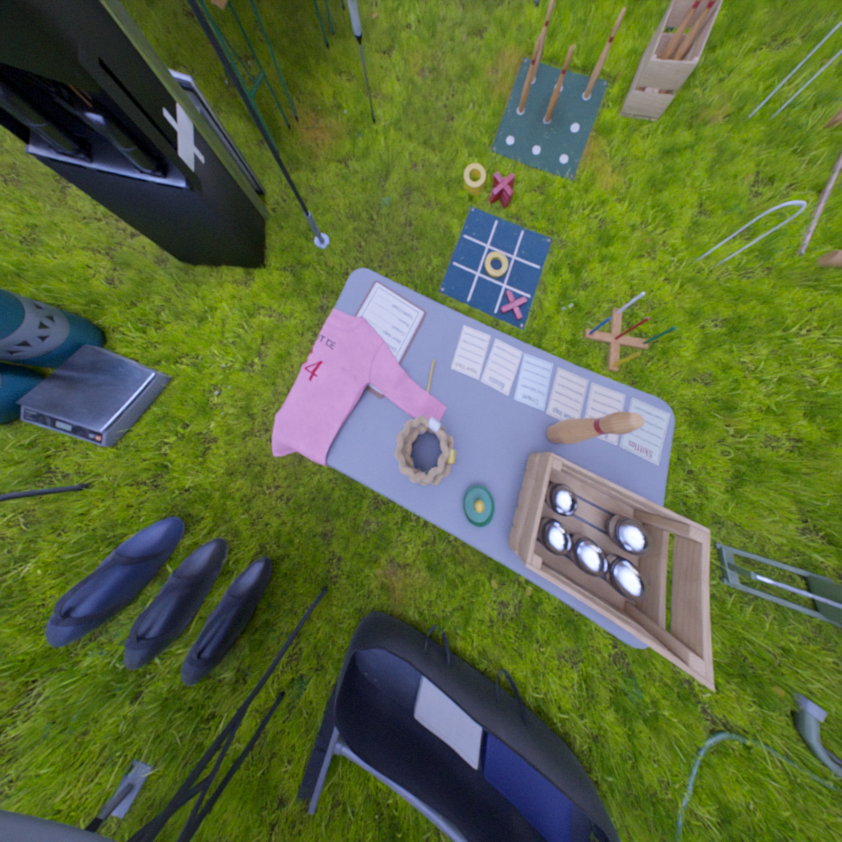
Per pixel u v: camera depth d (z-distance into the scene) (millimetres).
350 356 603
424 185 1672
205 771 1030
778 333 1433
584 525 529
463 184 1688
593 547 462
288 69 1808
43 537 1198
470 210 1641
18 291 1415
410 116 1773
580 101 1811
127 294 1436
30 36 895
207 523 1209
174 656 1105
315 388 579
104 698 1093
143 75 1088
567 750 1007
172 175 1144
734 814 1039
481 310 1483
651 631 452
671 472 1295
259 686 788
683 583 445
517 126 1780
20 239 1484
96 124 1028
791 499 1267
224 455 1275
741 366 1408
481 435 576
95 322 1387
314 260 1541
